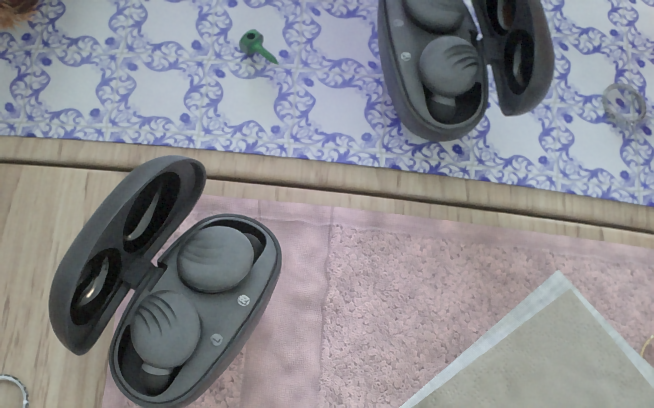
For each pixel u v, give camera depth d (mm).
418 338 392
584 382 385
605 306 399
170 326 350
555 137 424
